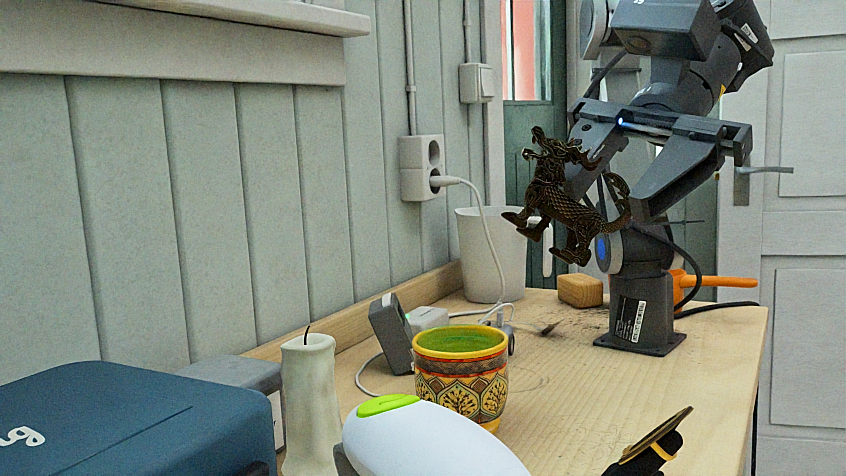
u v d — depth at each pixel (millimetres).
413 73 1045
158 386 448
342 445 490
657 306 822
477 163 1259
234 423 390
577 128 578
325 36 829
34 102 532
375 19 945
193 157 673
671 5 502
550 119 2020
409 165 1008
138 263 622
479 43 1245
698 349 831
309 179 832
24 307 532
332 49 842
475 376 599
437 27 1102
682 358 803
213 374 594
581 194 554
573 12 2083
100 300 591
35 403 426
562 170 526
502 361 616
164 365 652
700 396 695
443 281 1123
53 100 546
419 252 1080
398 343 782
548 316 996
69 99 561
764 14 1796
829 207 1849
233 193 722
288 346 554
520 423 652
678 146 521
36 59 520
